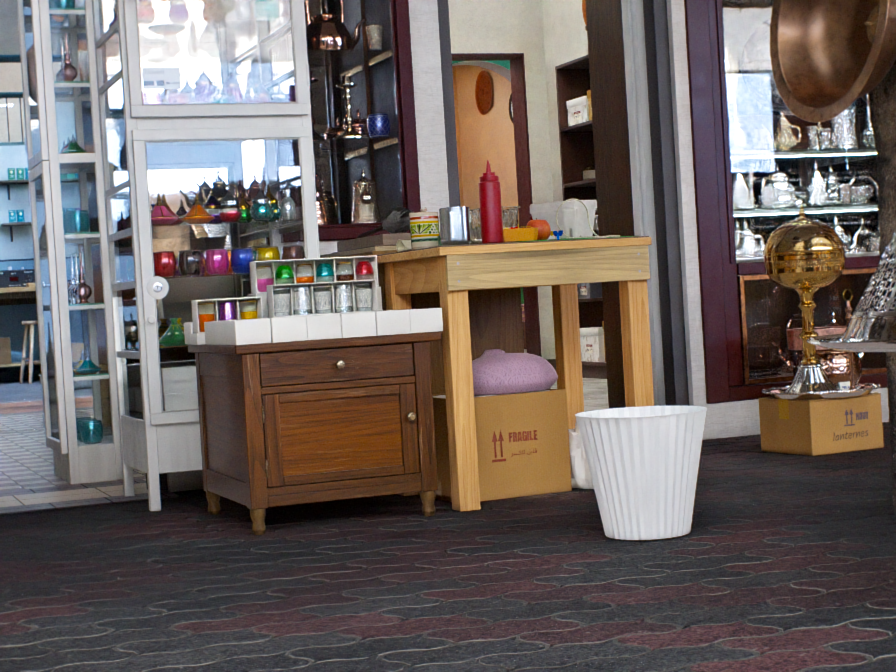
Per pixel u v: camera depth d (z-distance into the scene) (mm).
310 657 2505
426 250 4143
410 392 4016
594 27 6204
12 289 14879
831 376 5375
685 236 5567
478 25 10689
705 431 5594
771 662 2291
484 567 3234
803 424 4912
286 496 3904
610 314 6232
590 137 10122
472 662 2401
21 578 3455
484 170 16519
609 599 2832
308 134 4621
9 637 2808
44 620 2948
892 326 2639
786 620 2566
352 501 4466
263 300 4335
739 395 5632
